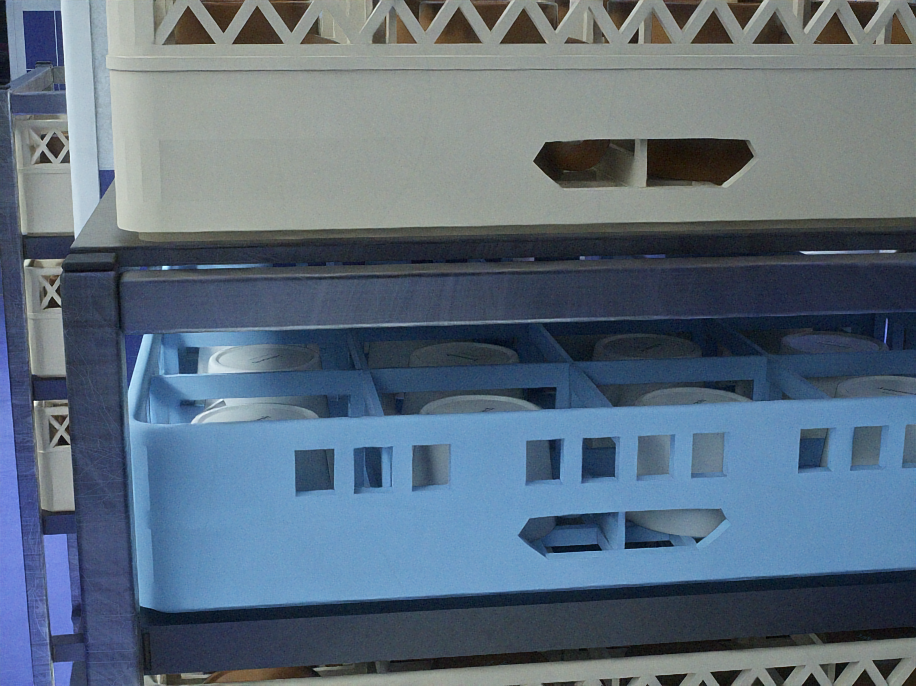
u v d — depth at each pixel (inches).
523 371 32.54
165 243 25.75
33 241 68.28
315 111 25.41
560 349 33.93
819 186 27.24
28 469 69.98
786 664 29.72
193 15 26.51
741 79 26.48
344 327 25.38
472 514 27.84
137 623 26.32
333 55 25.21
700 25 26.13
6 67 480.76
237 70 25.00
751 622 29.12
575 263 26.16
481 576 28.19
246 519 27.18
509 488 27.81
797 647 29.81
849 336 36.82
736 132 26.72
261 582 27.54
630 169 27.49
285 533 27.36
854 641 33.29
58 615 164.56
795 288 26.43
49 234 68.89
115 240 26.02
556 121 26.13
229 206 25.59
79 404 24.95
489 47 25.61
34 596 71.64
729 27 26.24
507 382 32.55
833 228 27.74
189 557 27.20
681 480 28.32
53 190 68.05
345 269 25.50
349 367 36.56
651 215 26.86
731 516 28.68
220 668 27.65
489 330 37.15
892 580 29.51
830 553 29.22
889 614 29.56
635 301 26.03
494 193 26.29
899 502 29.17
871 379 32.80
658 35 28.57
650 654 32.61
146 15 24.57
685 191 26.85
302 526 27.38
